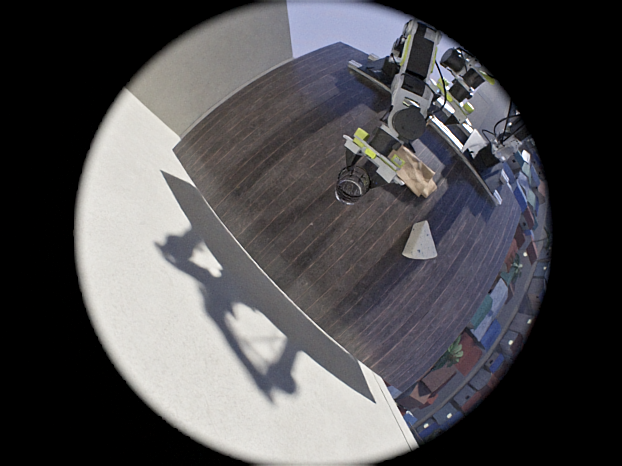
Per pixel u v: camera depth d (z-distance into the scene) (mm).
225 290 443
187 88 1137
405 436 314
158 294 228
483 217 504
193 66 974
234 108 561
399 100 272
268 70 1615
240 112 558
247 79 1573
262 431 155
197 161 540
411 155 509
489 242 494
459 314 471
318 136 539
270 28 1073
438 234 501
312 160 530
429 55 215
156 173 520
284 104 557
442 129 510
